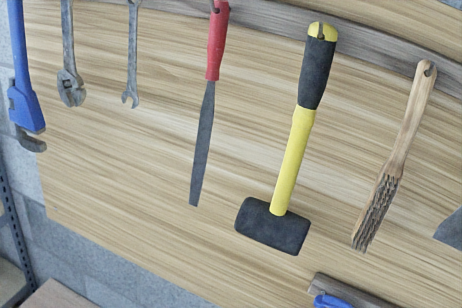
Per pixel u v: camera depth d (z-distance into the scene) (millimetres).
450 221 366
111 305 1166
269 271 676
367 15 369
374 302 549
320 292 601
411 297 517
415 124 351
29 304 1209
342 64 422
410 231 471
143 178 737
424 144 402
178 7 485
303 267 625
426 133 394
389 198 408
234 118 556
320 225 563
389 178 402
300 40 418
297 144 450
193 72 554
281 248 519
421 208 444
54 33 665
